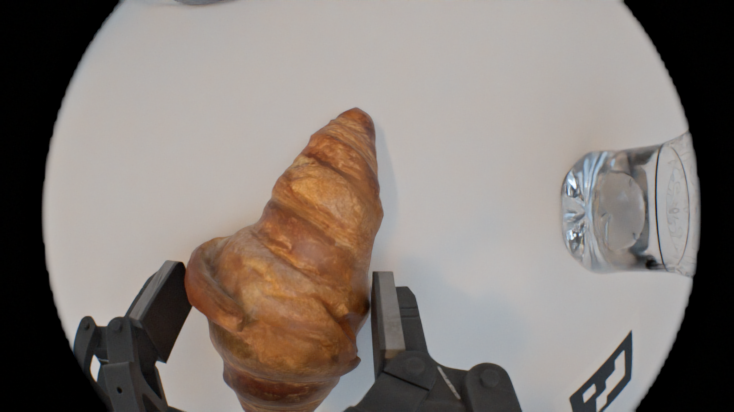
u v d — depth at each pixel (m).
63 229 0.133
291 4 0.147
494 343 0.146
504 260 0.148
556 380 0.148
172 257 0.139
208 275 0.096
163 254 0.139
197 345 0.138
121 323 0.067
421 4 0.150
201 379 0.137
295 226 0.101
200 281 0.090
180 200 0.140
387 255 0.145
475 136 0.149
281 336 0.088
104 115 0.138
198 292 0.088
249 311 0.087
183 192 0.141
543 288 0.148
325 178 0.108
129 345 0.061
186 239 0.140
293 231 0.101
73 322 0.129
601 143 0.154
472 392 0.063
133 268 0.137
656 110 0.161
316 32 0.147
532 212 0.149
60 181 0.133
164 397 0.068
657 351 0.155
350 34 0.147
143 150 0.140
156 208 0.139
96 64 0.137
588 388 0.149
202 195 0.141
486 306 0.146
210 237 0.141
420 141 0.147
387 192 0.146
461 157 0.148
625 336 0.151
